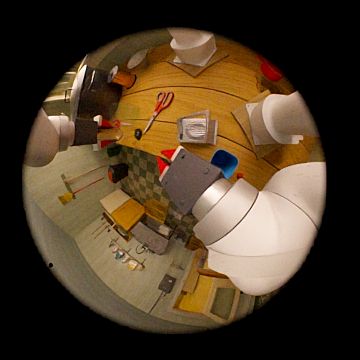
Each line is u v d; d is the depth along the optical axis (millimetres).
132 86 222
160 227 1944
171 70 145
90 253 1017
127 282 871
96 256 1050
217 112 181
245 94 110
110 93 204
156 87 202
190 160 90
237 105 142
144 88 216
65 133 56
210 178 70
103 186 1905
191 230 1902
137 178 1899
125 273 1043
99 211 1953
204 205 65
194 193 79
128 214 1826
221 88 134
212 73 113
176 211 1795
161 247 1466
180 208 87
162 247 1471
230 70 81
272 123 76
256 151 169
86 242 1175
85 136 109
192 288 1564
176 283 1110
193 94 179
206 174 74
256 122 115
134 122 315
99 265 909
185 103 204
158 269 1364
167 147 308
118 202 2028
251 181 218
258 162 184
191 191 82
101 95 176
